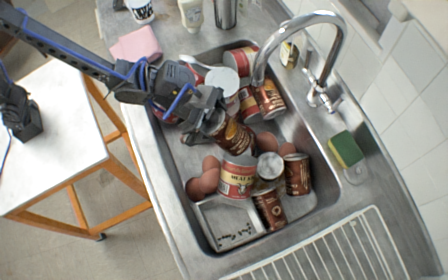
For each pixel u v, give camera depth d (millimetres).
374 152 704
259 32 939
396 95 565
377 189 723
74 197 1330
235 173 768
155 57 892
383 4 515
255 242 727
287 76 867
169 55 904
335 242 677
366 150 738
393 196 674
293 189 838
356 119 735
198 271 650
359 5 584
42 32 436
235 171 766
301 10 794
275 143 919
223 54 918
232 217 867
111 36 947
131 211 1309
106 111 1255
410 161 588
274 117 919
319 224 692
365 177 731
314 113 817
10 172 725
